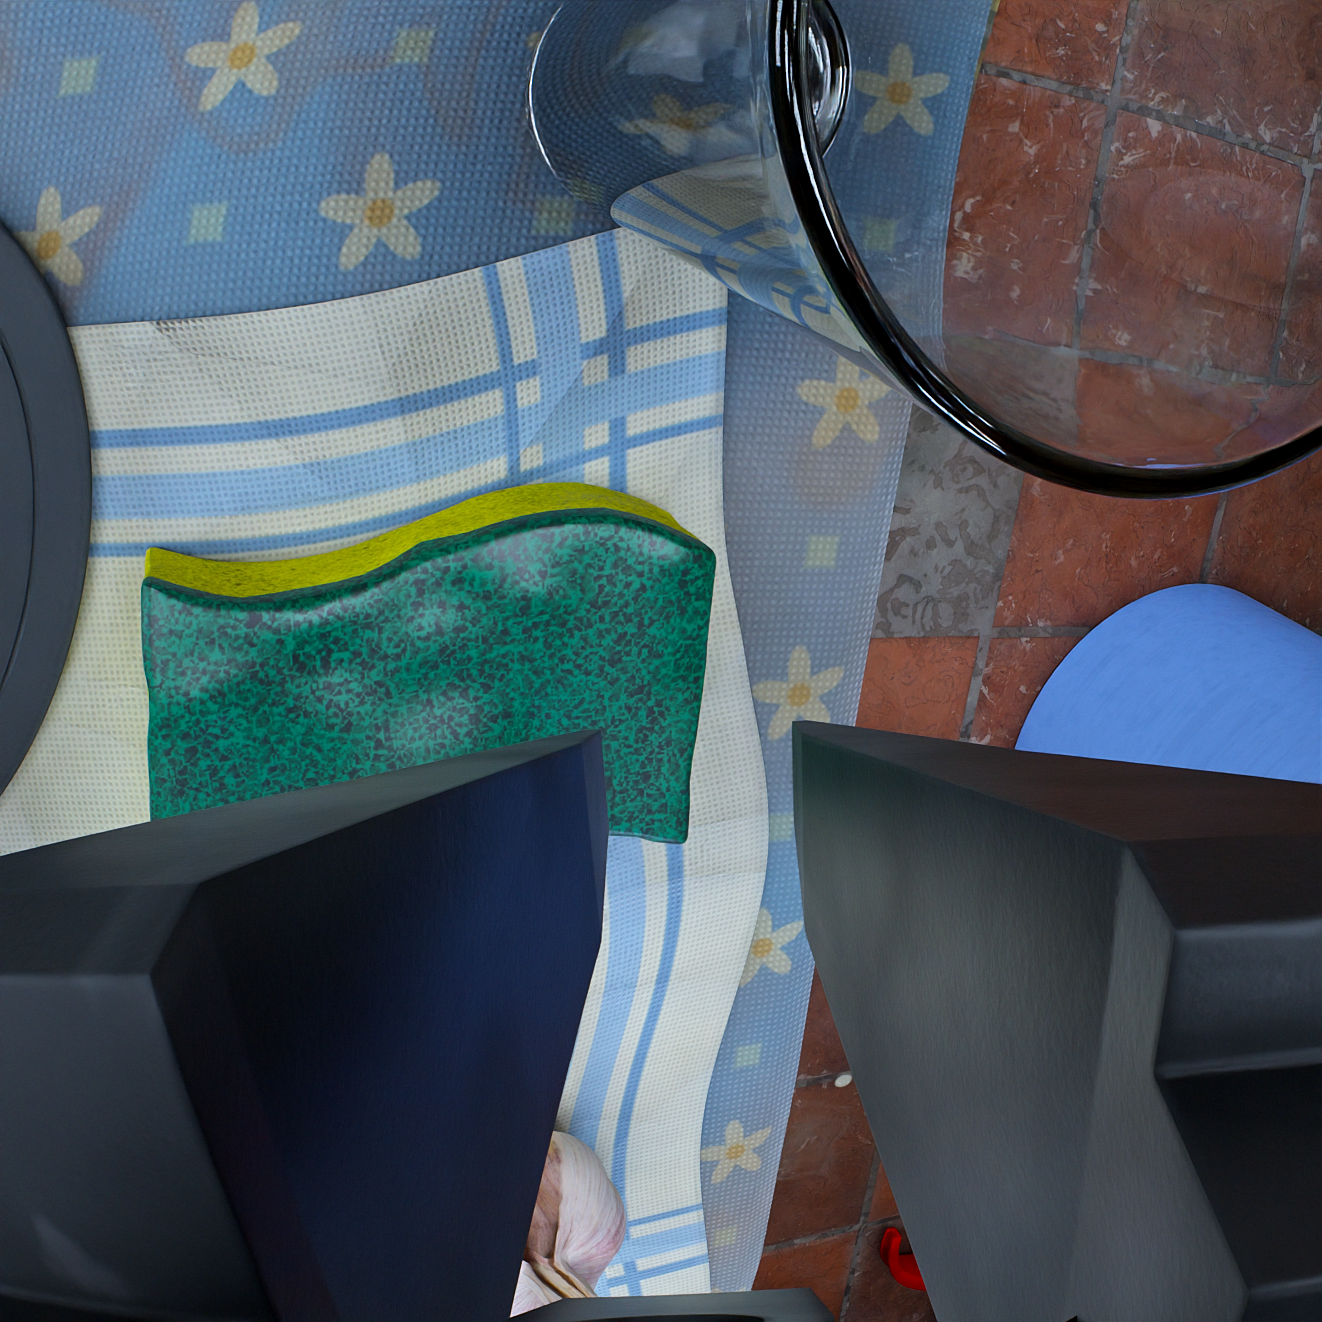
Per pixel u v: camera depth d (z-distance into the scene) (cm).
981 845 6.5
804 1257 181.2
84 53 14.9
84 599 20.4
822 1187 175.6
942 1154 7.8
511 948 8.5
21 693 19.7
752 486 26.7
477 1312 7.5
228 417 20.4
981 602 142.2
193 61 16.3
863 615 29.9
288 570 21.7
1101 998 5.2
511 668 23.2
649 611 24.0
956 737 149.5
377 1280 6.0
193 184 17.8
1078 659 150.0
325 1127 5.5
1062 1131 5.8
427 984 6.9
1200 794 6.2
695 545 23.8
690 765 26.0
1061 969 5.6
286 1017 5.1
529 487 23.8
